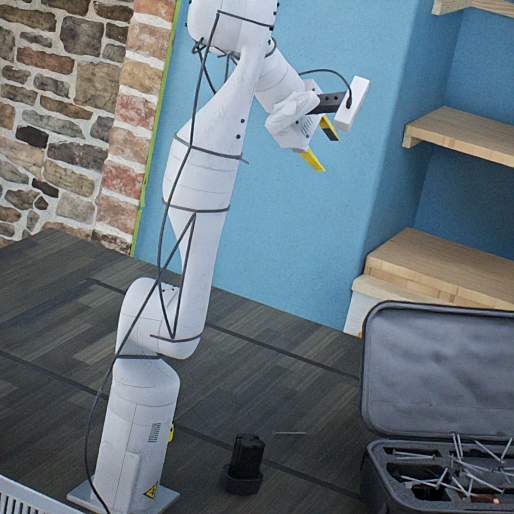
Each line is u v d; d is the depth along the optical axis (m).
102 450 1.852
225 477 1.976
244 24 1.743
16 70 4.474
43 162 4.473
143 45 3.328
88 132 4.380
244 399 2.293
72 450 2.015
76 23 4.347
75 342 2.391
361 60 3.101
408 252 3.242
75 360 2.320
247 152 3.258
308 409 2.296
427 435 2.057
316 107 2.151
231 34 1.751
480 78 3.386
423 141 3.370
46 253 2.774
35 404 2.136
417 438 2.054
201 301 1.804
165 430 1.850
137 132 3.367
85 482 1.911
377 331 2.102
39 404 2.139
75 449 2.020
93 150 4.368
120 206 3.408
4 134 4.534
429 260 3.212
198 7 1.746
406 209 3.400
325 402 2.334
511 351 2.139
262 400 2.301
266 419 2.233
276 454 2.119
